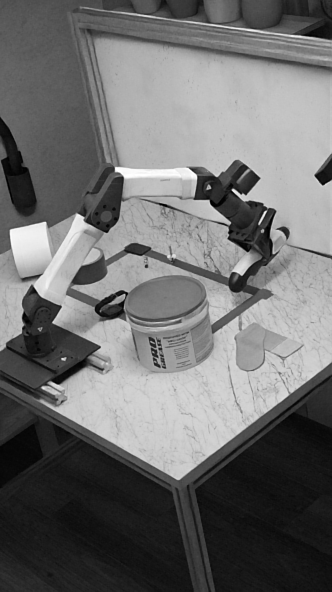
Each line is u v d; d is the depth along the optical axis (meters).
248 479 3.407
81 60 3.003
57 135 3.967
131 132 3.056
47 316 2.382
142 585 3.094
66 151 4.017
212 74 2.694
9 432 3.501
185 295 2.370
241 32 2.517
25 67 3.786
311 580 2.999
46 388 2.350
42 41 3.808
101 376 2.408
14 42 3.726
